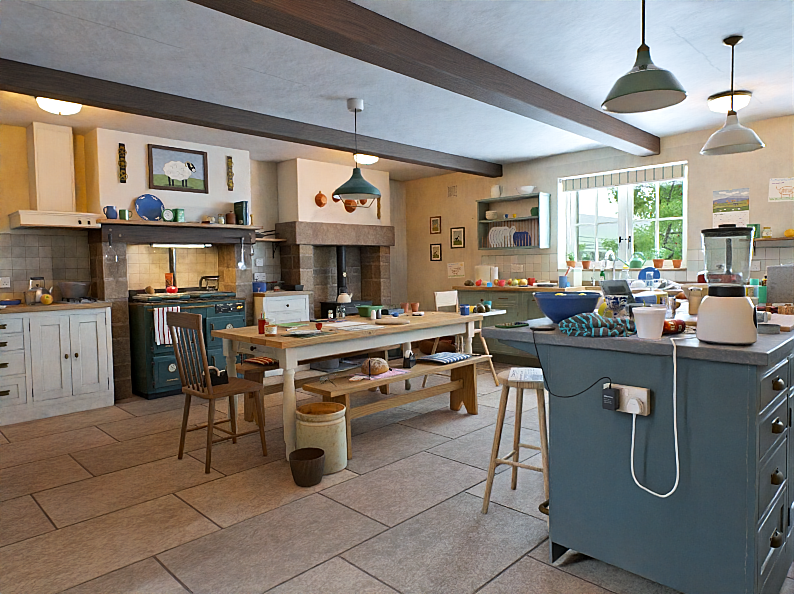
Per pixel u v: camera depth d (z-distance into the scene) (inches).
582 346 75.29
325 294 275.21
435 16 106.83
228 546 89.58
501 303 245.14
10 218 179.87
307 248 248.16
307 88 148.77
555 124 166.17
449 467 122.59
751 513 62.30
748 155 194.80
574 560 83.54
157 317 187.51
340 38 100.54
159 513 102.17
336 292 280.38
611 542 74.38
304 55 125.38
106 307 181.74
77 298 182.86
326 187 255.15
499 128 196.41
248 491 111.44
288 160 247.78
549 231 251.35
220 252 231.82
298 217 244.23
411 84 146.79
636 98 88.58
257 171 247.43
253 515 100.61
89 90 136.59
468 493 108.84
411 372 143.83
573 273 234.22
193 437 147.68
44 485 116.47
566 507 79.00
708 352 64.04
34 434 153.06
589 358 75.46
